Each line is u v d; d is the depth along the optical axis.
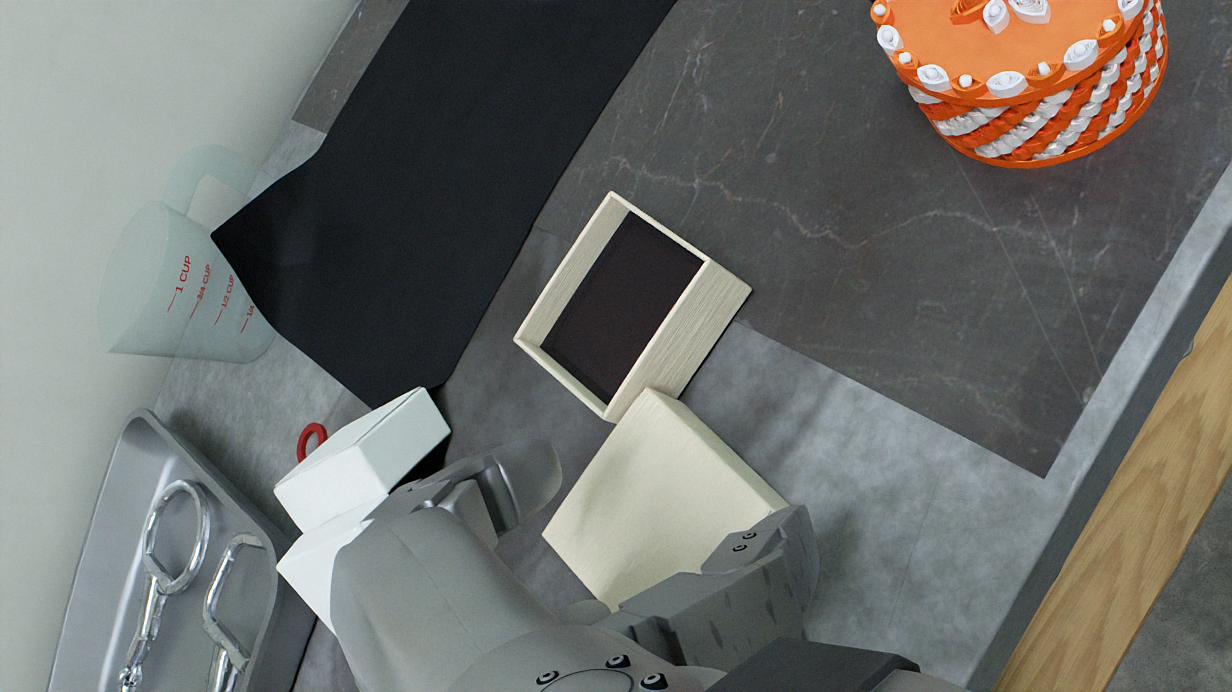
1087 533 1.038
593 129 0.400
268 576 0.446
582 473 0.396
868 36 0.367
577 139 0.401
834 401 0.368
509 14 0.418
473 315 0.414
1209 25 0.334
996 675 0.383
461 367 0.415
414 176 0.428
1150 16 0.302
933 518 0.358
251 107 0.442
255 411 0.456
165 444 0.464
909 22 0.311
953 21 0.305
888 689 0.128
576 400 0.398
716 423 0.380
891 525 0.361
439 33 0.431
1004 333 0.350
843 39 0.370
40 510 0.441
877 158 0.364
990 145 0.341
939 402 0.356
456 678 0.164
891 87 0.364
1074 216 0.345
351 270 0.439
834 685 0.127
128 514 0.464
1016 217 0.350
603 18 0.402
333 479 0.365
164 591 0.452
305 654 0.438
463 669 0.165
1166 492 1.020
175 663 0.469
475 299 0.414
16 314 0.370
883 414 0.363
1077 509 0.360
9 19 0.270
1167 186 0.337
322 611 0.384
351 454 0.357
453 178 0.420
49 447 0.430
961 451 0.356
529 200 0.406
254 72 0.430
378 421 0.370
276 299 0.439
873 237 0.364
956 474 0.356
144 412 0.433
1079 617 1.039
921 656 0.358
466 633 0.172
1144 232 0.339
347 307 0.438
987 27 0.304
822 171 0.370
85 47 0.323
